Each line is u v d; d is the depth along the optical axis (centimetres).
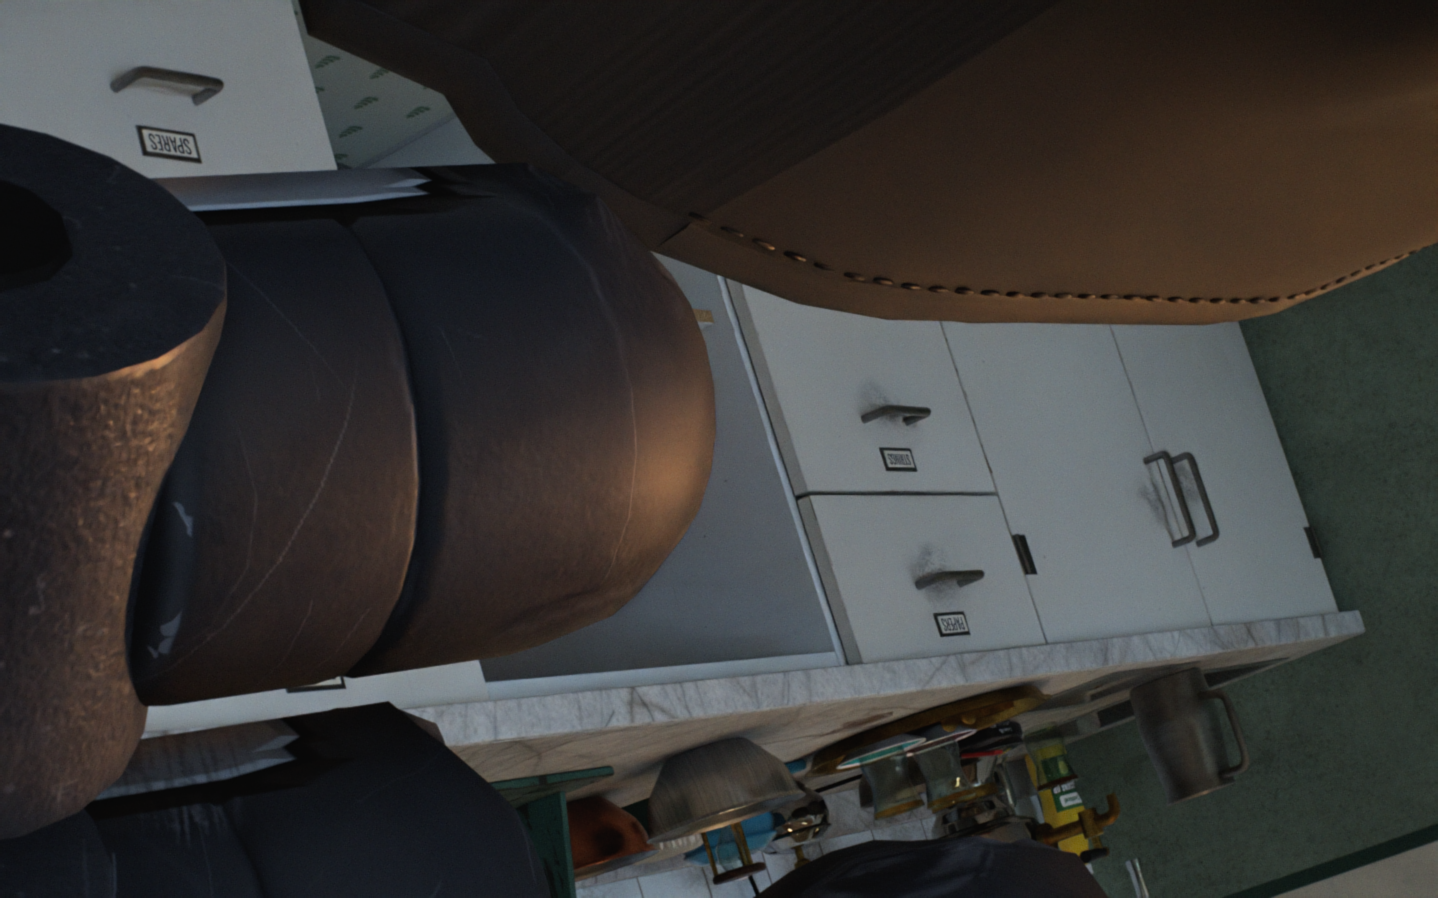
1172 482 373.7
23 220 10.3
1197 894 431.3
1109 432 369.7
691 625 302.6
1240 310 26.6
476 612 11.4
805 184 21.2
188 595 10.5
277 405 10.5
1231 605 383.5
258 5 246.0
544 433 11.2
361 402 10.7
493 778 255.1
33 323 9.8
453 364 11.0
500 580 11.4
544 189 12.1
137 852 12.2
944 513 321.0
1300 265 24.9
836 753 320.5
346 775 13.1
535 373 11.2
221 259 10.6
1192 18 19.2
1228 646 369.0
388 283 11.1
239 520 10.4
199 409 10.3
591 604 11.9
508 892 13.2
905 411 314.1
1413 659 413.5
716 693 261.4
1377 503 416.9
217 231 10.8
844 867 13.7
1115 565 355.6
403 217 11.4
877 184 21.2
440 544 11.1
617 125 20.8
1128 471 370.3
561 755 253.8
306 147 244.5
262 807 12.7
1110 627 347.5
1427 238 24.7
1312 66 19.6
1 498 9.6
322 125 247.7
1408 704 413.8
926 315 23.9
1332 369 420.9
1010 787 418.9
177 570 10.4
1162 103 20.2
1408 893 413.1
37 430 9.6
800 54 19.8
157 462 10.2
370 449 10.7
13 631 10.0
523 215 11.7
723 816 291.8
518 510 11.2
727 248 22.1
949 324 340.7
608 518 11.5
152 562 10.4
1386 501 416.1
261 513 10.5
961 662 304.2
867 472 309.1
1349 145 21.6
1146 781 436.2
